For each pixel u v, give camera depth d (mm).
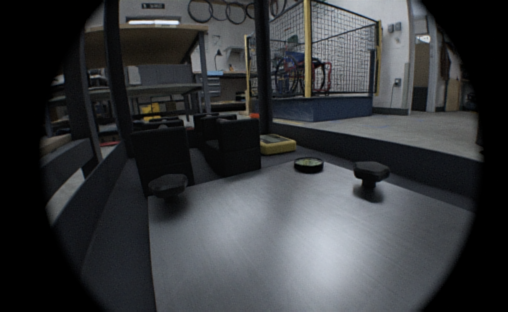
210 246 138
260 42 600
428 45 3138
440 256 109
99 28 1080
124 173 388
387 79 2595
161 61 2350
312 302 93
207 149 404
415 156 283
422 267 104
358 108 2367
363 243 132
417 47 3338
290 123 2089
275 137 529
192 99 2143
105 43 391
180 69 1543
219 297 99
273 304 94
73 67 389
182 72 1557
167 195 187
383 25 2444
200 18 4229
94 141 461
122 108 468
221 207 189
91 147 452
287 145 475
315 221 161
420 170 280
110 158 330
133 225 214
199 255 129
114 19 405
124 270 150
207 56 4531
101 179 263
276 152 468
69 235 140
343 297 94
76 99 412
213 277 112
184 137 276
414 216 155
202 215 177
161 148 266
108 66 415
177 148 275
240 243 140
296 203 190
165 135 264
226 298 98
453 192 239
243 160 344
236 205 192
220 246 138
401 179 299
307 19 1713
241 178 257
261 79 632
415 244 124
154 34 1381
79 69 399
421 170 278
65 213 143
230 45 4717
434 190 255
